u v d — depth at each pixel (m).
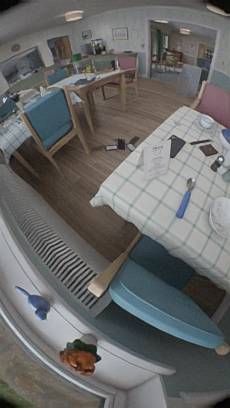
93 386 0.119
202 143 0.523
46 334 0.233
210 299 0.797
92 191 1.332
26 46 1.254
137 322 0.487
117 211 0.561
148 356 0.236
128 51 1.887
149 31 1.158
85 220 1.224
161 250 0.626
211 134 0.547
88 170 1.441
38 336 0.227
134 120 1.733
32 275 0.309
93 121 1.824
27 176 1.546
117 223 1.182
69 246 0.523
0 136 0.836
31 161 1.651
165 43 3.109
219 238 0.360
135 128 1.651
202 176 0.455
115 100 2.076
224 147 0.506
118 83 1.549
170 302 0.235
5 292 0.287
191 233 0.383
